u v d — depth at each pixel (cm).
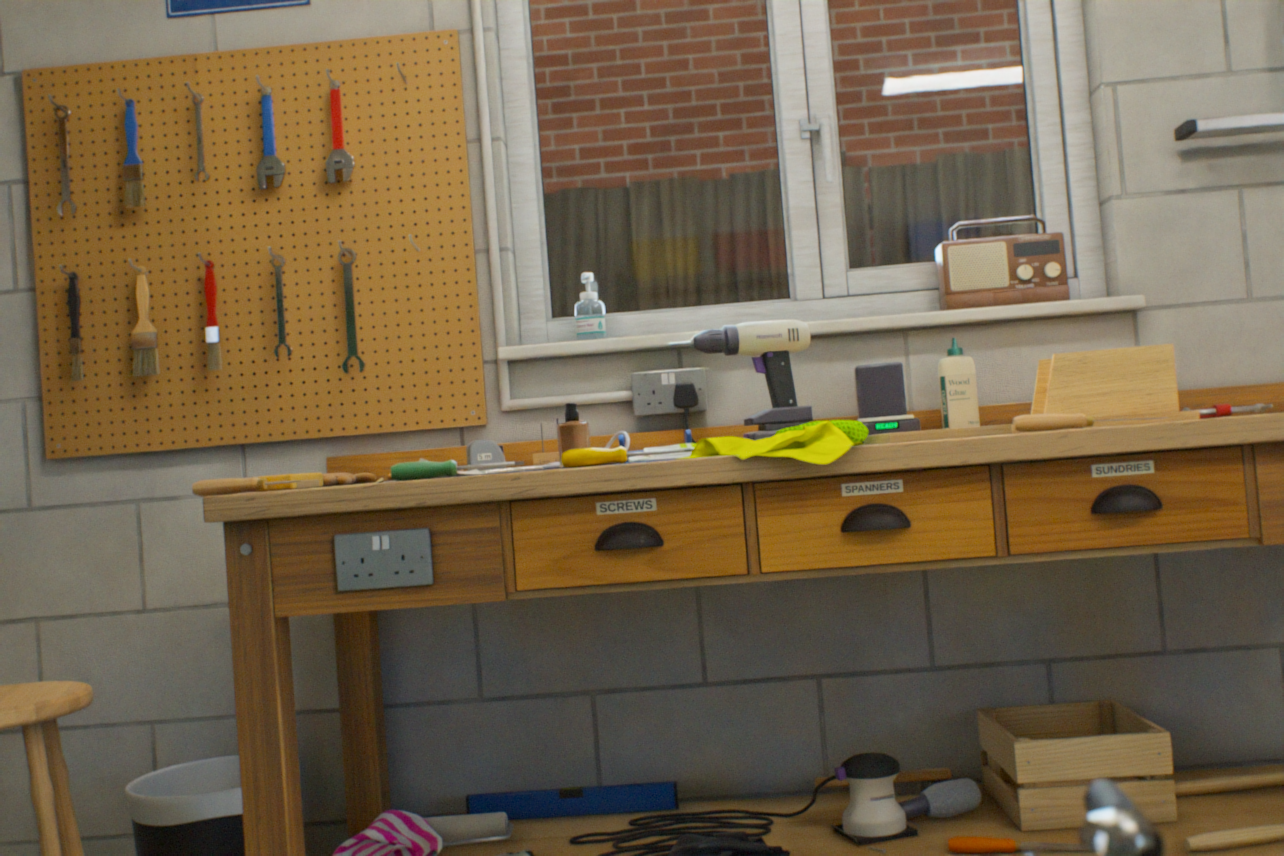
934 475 182.7
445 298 246.6
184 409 248.6
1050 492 181.9
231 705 248.9
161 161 250.0
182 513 250.2
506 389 245.8
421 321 246.7
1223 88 242.6
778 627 244.2
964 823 214.8
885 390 232.1
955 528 182.4
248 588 187.0
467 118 249.4
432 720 246.9
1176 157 242.7
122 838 249.3
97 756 249.9
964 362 232.4
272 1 251.5
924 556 182.5
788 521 183.5
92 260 250.1
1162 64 243.3
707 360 246.0
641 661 245.3
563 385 247.3
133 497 250.8
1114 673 241.0
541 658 246.2
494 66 249.4
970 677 242.2
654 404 242.4
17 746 250.7
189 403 248.5
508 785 245.9
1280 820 203.5
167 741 249.3
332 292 247.7
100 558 250.8
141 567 250.4
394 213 247.5
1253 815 207.1
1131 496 179.1
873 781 208.5
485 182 247.0
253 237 248.7
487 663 246.7
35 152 251.2
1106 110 243.6
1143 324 242.3
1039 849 198.5
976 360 243.6
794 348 224.4
